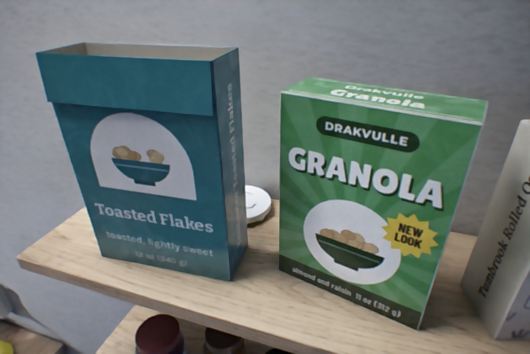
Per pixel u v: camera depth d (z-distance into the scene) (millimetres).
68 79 320
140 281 404
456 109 259
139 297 391
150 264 424
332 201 330
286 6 413
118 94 313
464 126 241
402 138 268
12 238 891
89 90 319
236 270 416
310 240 367
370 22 392
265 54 448
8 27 567
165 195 362
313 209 347
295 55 436
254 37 443
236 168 369
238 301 377
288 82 456
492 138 407
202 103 295
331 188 324
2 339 1106
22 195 783
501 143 406
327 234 351
